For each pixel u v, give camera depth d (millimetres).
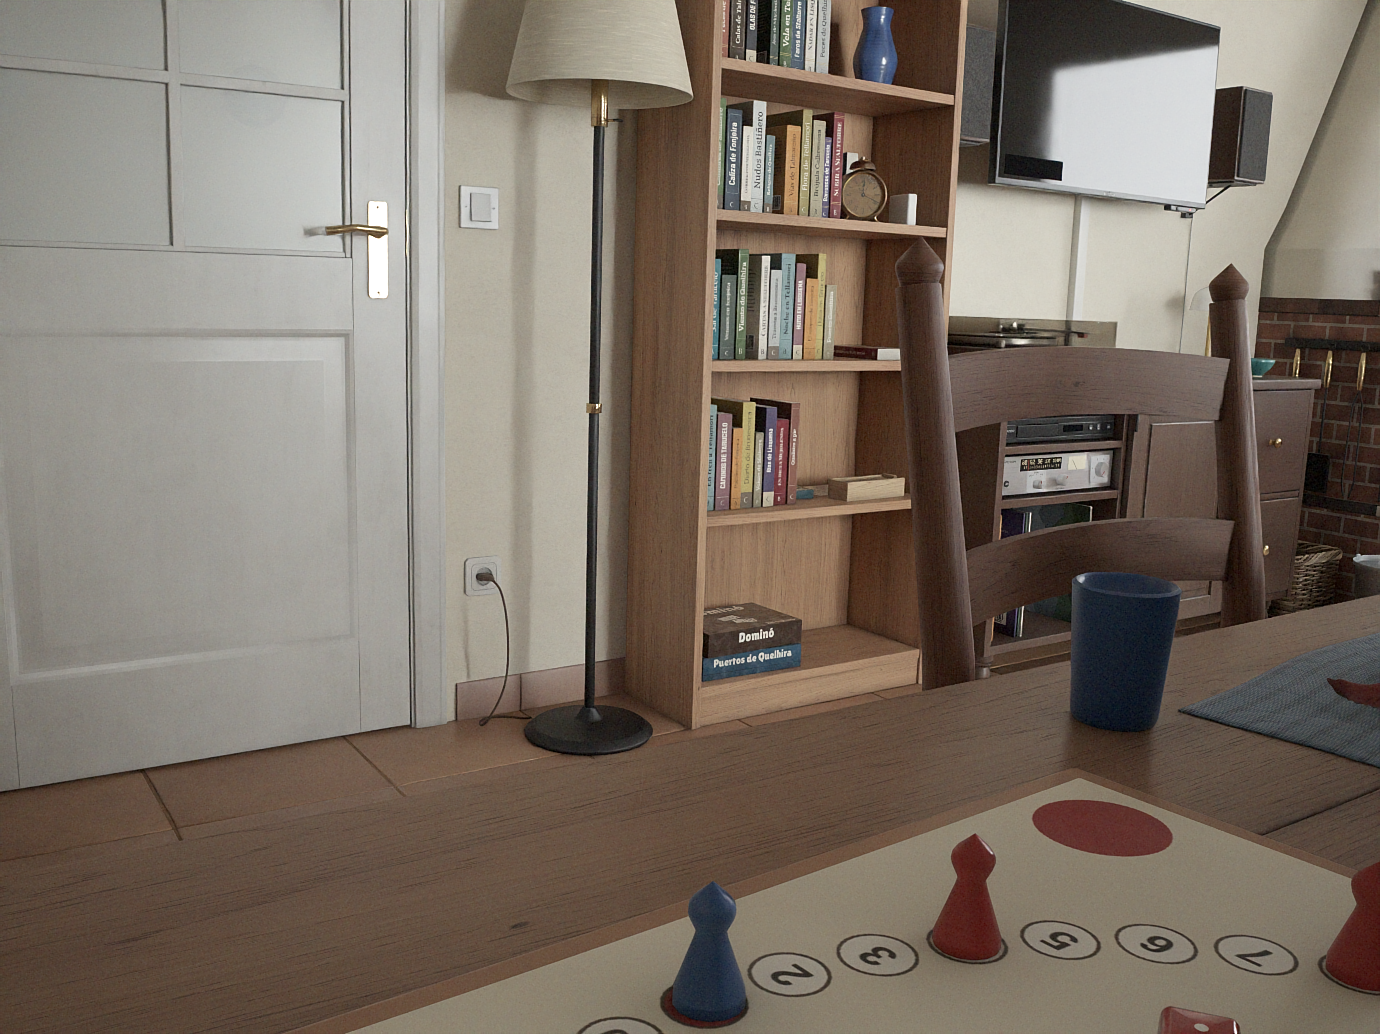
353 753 2496
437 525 2600
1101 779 420
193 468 2321
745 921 316
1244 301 994
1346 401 3905
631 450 2825
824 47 2667
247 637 2436
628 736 2580
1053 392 898
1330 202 4004
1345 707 541
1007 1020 274
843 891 334
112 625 2285
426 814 404
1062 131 3212
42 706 2237
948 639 788
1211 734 503
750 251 2917
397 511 2560
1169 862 356
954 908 303
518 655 2773
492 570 2690
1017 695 548
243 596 2414
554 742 2548
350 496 2503
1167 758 475
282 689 2485
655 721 2747
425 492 2573
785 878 341
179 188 2225
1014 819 384
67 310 2153
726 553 3025
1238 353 991
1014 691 553
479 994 279
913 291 781
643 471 2787
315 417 2435
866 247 3112
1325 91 4155
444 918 337
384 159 2422
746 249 2642
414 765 2445
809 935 310
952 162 2849
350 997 297
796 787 437
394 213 2451
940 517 785
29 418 2150
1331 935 315
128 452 2252
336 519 2497
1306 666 602
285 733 2504
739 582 3063
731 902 273
